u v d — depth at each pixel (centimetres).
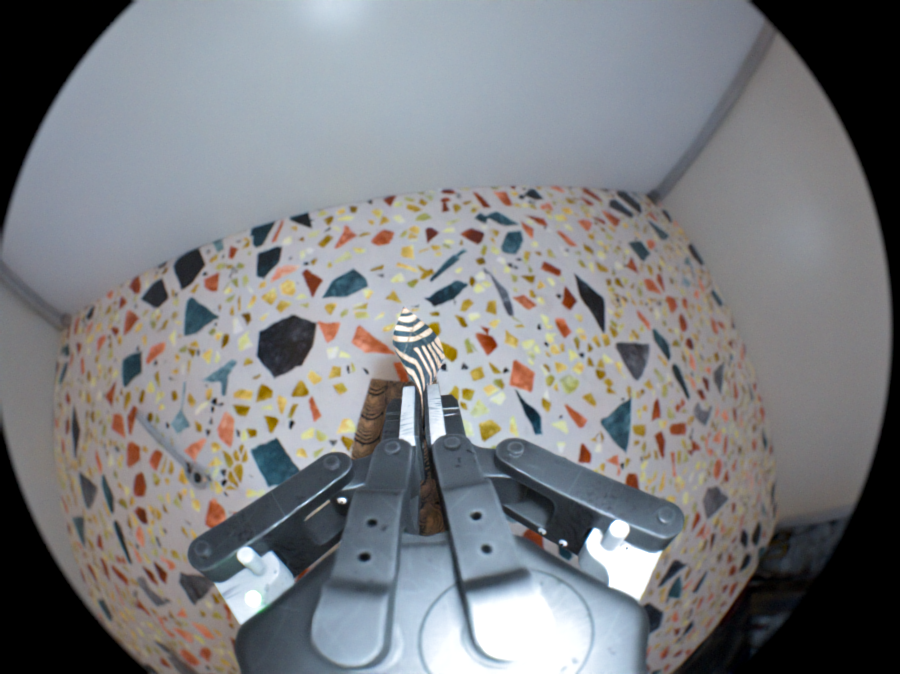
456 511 5.3
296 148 33.4
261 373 33.4
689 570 25.8
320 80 25.1
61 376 20.6
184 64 12.5
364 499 5.7
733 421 40.8
